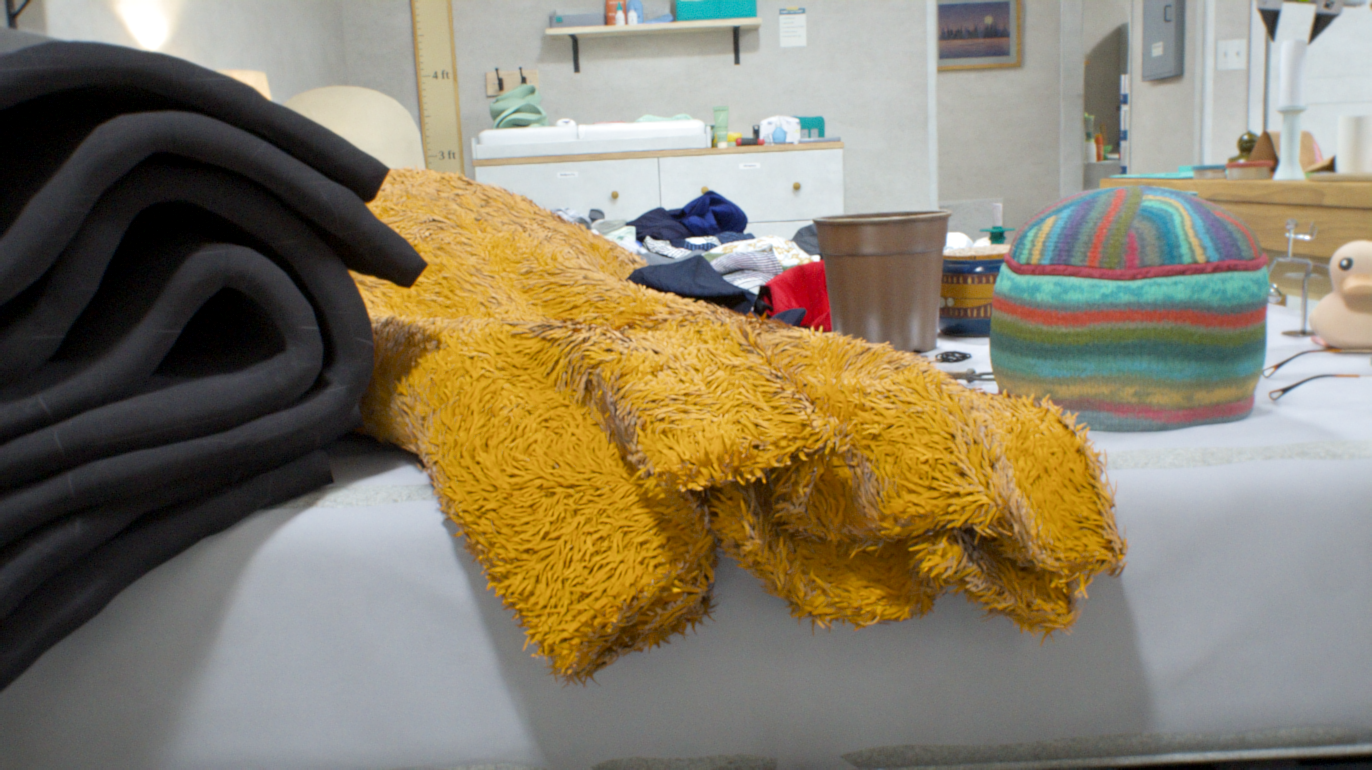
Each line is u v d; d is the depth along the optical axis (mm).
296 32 4035
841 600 819
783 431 782
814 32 4592
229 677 877
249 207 817
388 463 956
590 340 864
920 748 889
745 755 890
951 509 758
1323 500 855
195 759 890
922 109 4641
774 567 789
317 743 887
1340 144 1987
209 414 802
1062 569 804
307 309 842
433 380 911
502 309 1193
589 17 4432
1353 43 4614
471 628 870
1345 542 858
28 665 796
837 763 893
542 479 819
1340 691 878
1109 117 8158
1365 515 855
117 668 878
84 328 811
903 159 4675
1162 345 909
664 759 891
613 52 4607
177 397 793
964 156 6537
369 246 860
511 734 886
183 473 802
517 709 881
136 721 885
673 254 2315
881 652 875
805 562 821
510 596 799
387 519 867
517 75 4605
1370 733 887
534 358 909
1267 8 2087
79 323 815
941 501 758
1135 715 883
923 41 4597
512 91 4340
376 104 3462
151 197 785
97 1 2664
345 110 3403
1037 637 873
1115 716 883
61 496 761
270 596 868
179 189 794
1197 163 4705
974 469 777
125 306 811
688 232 2522
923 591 791
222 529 851
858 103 4638
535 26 4591
